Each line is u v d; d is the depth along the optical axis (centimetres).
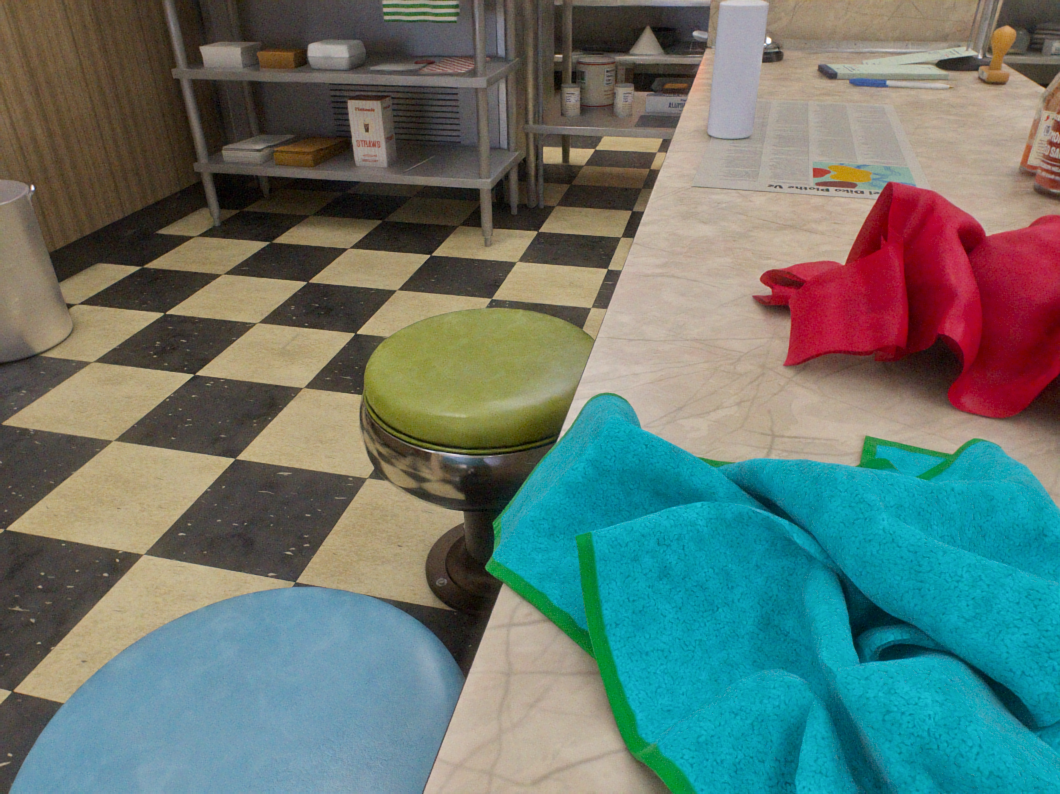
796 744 23.4
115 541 147.0
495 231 290.0
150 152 287.3
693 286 55.7
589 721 25.7
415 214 308.1
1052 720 22.1
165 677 68.1
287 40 300.2
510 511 37.9
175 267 264.1
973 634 22.6
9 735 112.1
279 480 162.4
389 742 62.3
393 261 265.9
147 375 201.0
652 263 59.5
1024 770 19.6
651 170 356.7
